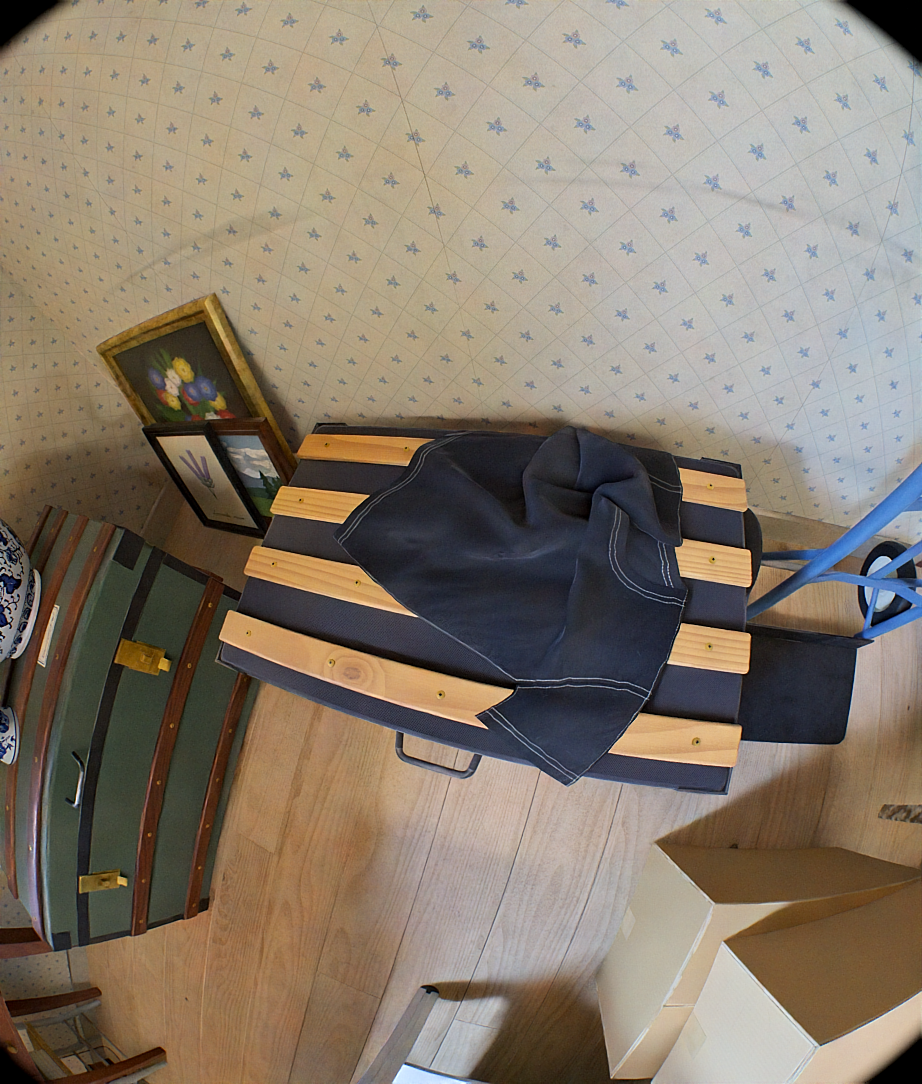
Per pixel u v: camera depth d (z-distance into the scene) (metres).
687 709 0.326
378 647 0.418
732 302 0.354
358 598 0.434
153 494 1.078
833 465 0.501
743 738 0.600
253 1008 0.478
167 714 0.575
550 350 0.530
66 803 0.352
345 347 0.619
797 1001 0.093
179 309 0.541
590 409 0.618
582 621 0.360
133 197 0.323
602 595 0.382
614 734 0.322
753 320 0.361
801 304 0.305
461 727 0.367
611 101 0.192
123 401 0.895
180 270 0.477
